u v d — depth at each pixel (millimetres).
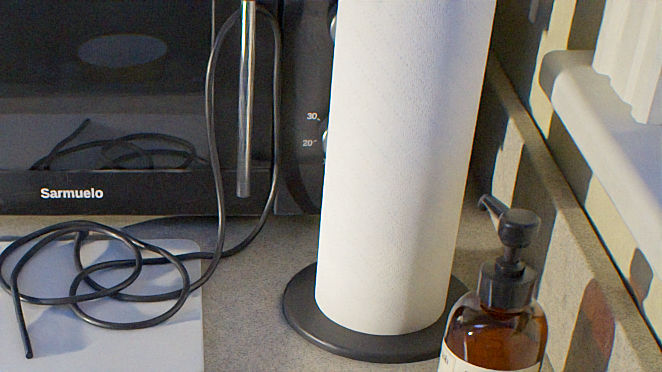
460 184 762
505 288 649
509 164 911
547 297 802
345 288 813
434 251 782
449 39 681
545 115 880
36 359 816
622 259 709
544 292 810
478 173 1020
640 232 567
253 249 951
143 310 863
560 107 703
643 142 619
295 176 942
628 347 644
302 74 885
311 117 908
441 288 813
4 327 853
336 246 802
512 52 981
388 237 769
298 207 961
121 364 805
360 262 791
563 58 728
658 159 601
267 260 935
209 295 894
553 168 833
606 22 688
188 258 918
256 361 816
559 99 705
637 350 639
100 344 827
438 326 827
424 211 756
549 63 732
